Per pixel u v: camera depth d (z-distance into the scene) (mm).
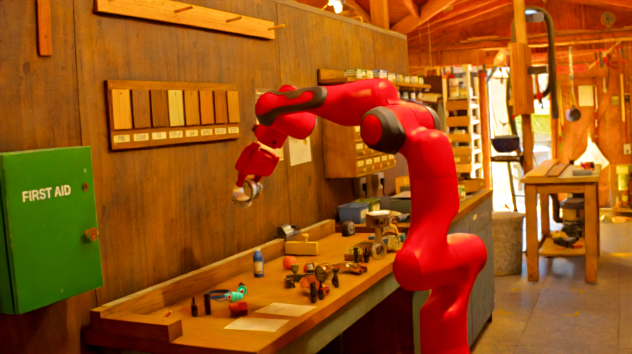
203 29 2384
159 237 2128
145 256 2061
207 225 2379
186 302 2067
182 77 2264
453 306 1535
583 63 8947
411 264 1475
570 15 8923
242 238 2593
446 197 1514
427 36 9635
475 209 3955
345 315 2116
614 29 8506
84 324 1803
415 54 9862
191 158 2302
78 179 1633
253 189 1977
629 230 7344
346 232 3081
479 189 4205
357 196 3699
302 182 3084
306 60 3157
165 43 2180
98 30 1888
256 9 2736
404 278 1486
